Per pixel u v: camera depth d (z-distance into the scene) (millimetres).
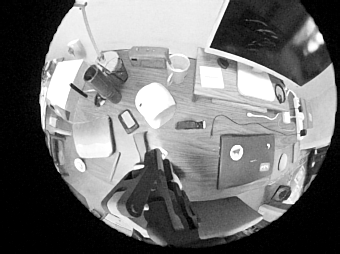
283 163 346
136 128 341
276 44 188
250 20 157
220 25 190
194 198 294
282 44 179
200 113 412
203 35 399
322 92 467
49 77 307
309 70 204
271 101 371
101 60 372
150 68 444
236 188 323
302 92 613
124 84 402
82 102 337
